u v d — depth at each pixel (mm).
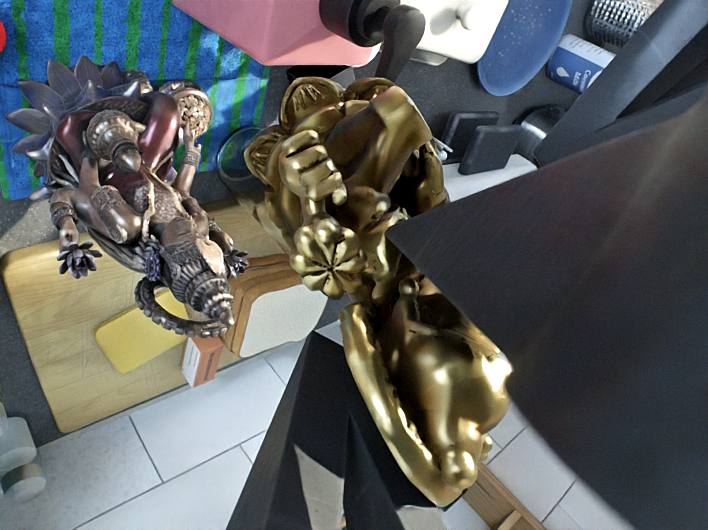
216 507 486
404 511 62
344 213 90
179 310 465
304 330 556
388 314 87
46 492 446
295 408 66
